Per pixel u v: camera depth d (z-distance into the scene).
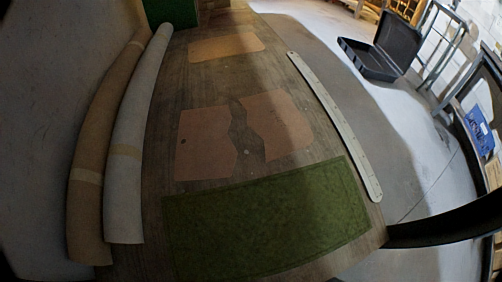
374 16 1.876
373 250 0.216
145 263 0.193
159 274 0.187
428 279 0.233
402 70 0.856
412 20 1.856
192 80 0.442
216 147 0.328
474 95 0.476
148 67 0.378
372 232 0.237
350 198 0.276
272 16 1.448
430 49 0.900
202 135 0.342
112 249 0.190
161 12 0.542
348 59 1.047
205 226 0.245
